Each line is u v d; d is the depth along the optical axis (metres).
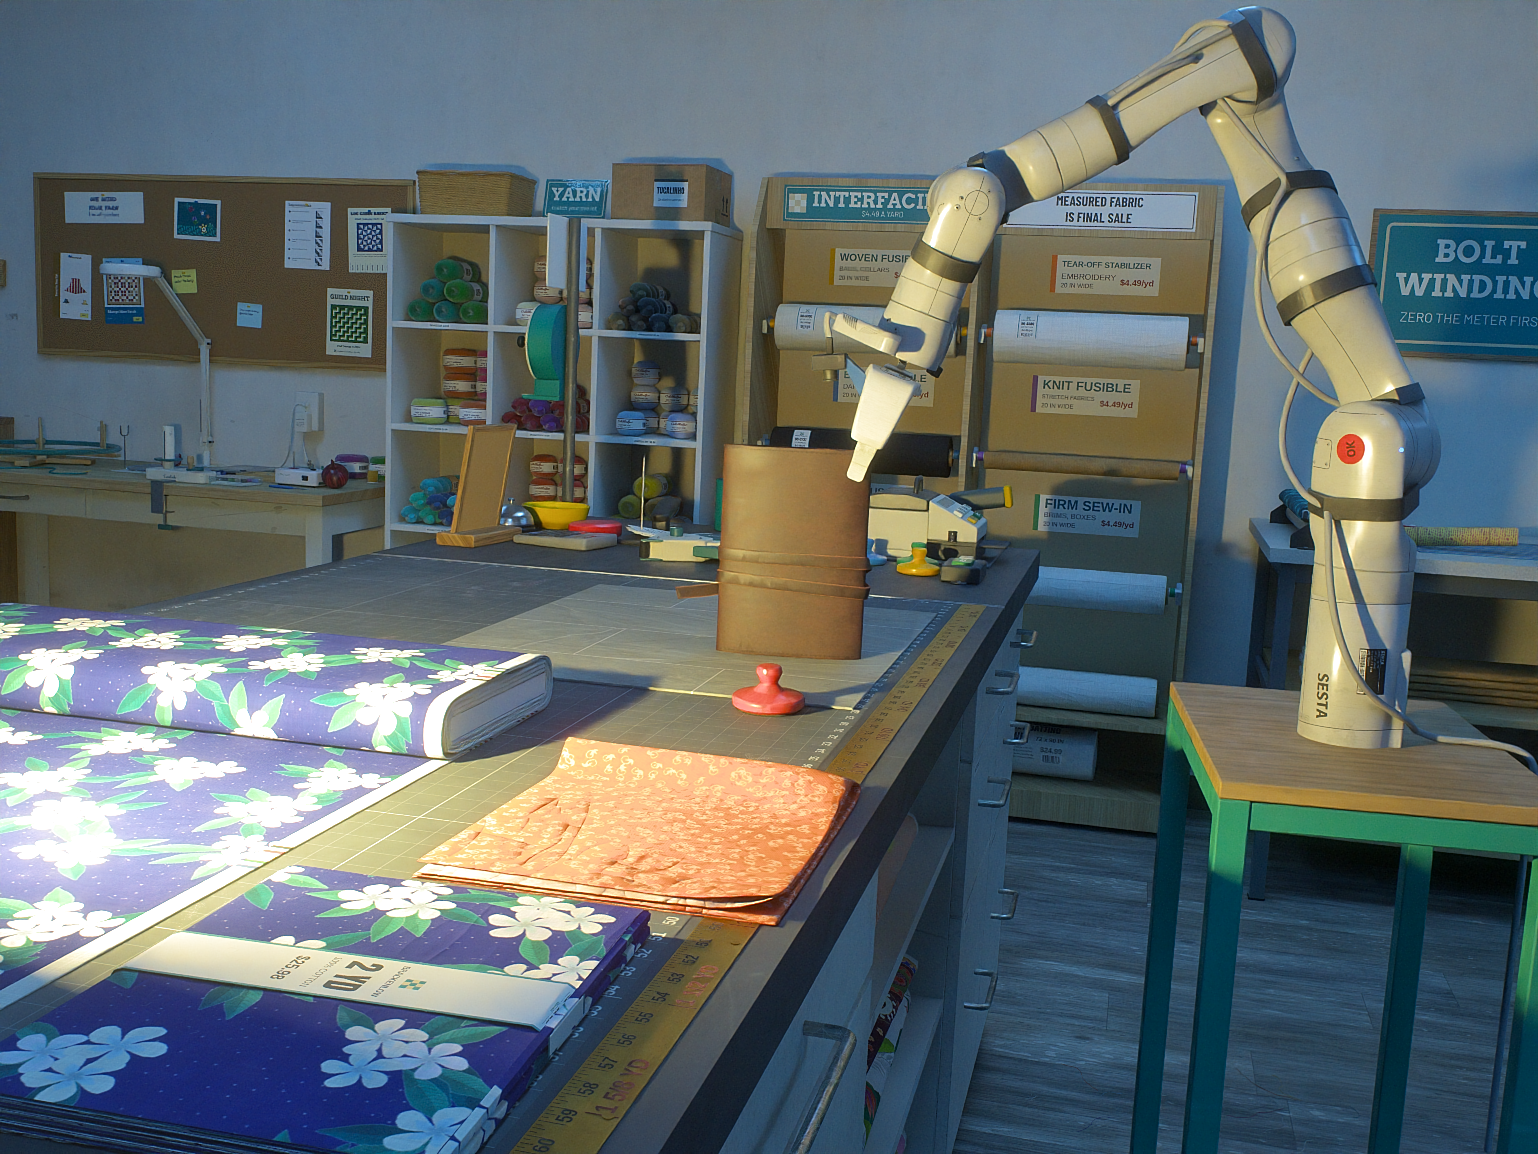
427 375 4.658
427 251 4.593
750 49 4.406
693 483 4.592
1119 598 4.092
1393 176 4.035
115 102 4.930
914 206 4.104
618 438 4.292
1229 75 1.486
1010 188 1.557
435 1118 0.598
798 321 4.194
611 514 4.497
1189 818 4.287
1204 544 4.278
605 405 4.373
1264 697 1.657
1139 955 3.258
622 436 4.332
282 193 4.811
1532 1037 1.292
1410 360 4.084
